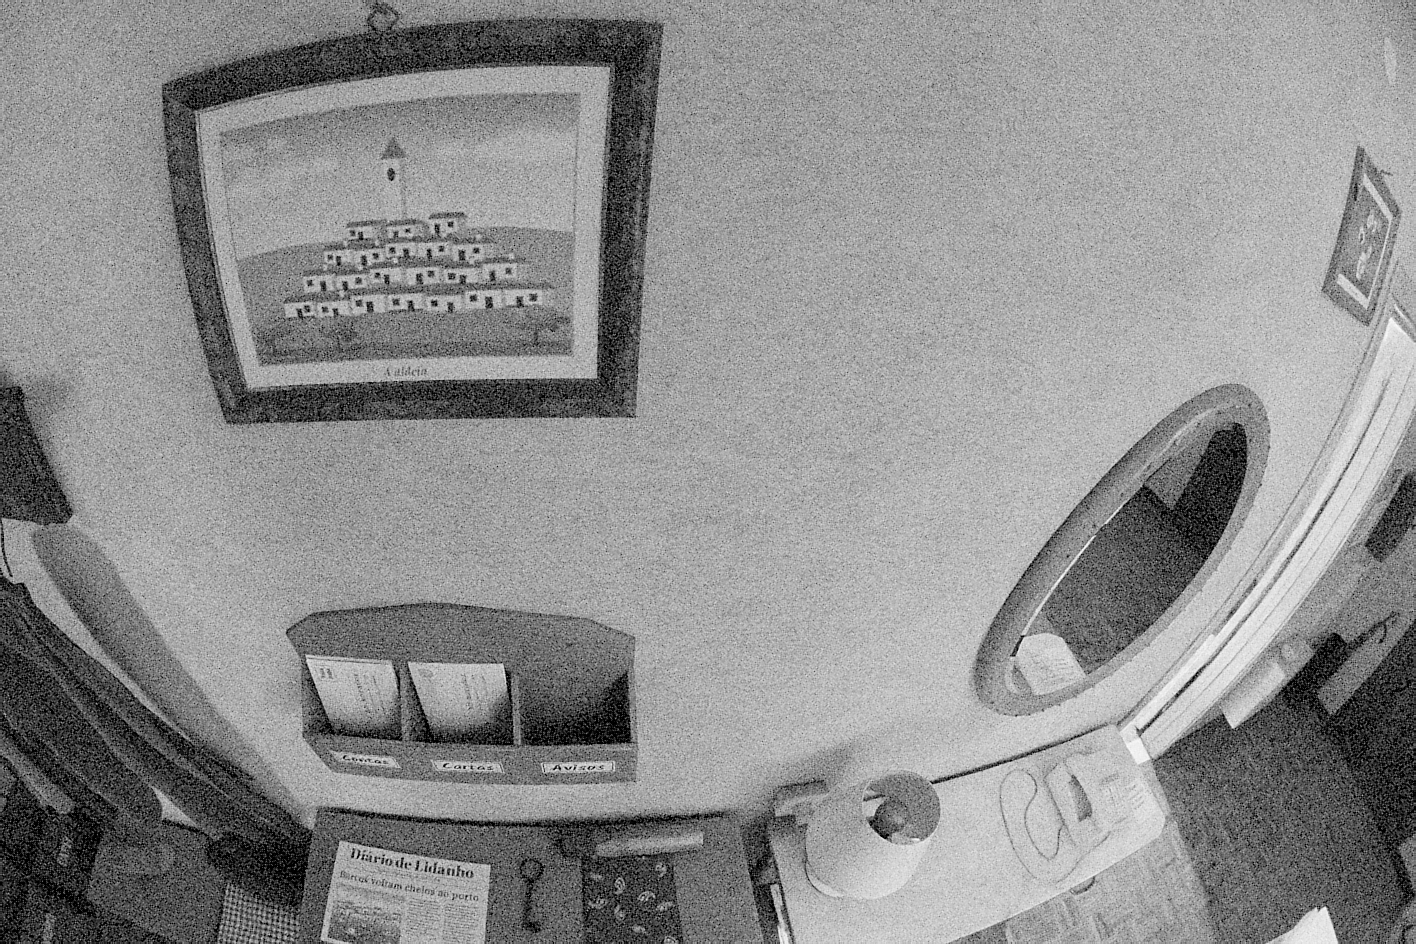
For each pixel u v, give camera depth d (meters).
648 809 0.906
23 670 0.463
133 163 0.246
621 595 0.555
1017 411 0.488
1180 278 0.419
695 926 0.756
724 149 0.331
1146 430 0.534
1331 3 0.192
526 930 0.718
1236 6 0.241
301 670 0.551
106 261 0.278
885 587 0.609
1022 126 0.331
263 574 0.482
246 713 0.630
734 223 0.361
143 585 0.469
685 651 0.624
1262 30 0.249
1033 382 0.471
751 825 1.037
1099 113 0.323
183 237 0.277
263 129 0.262
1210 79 0.294
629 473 0.470
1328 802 1.287
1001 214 0.373
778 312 0.404
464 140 0.299
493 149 0.305
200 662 0.556
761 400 0.446
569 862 0.833
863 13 0.282
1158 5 0.259
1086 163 0.349
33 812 0.799
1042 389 0.477
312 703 0.554
